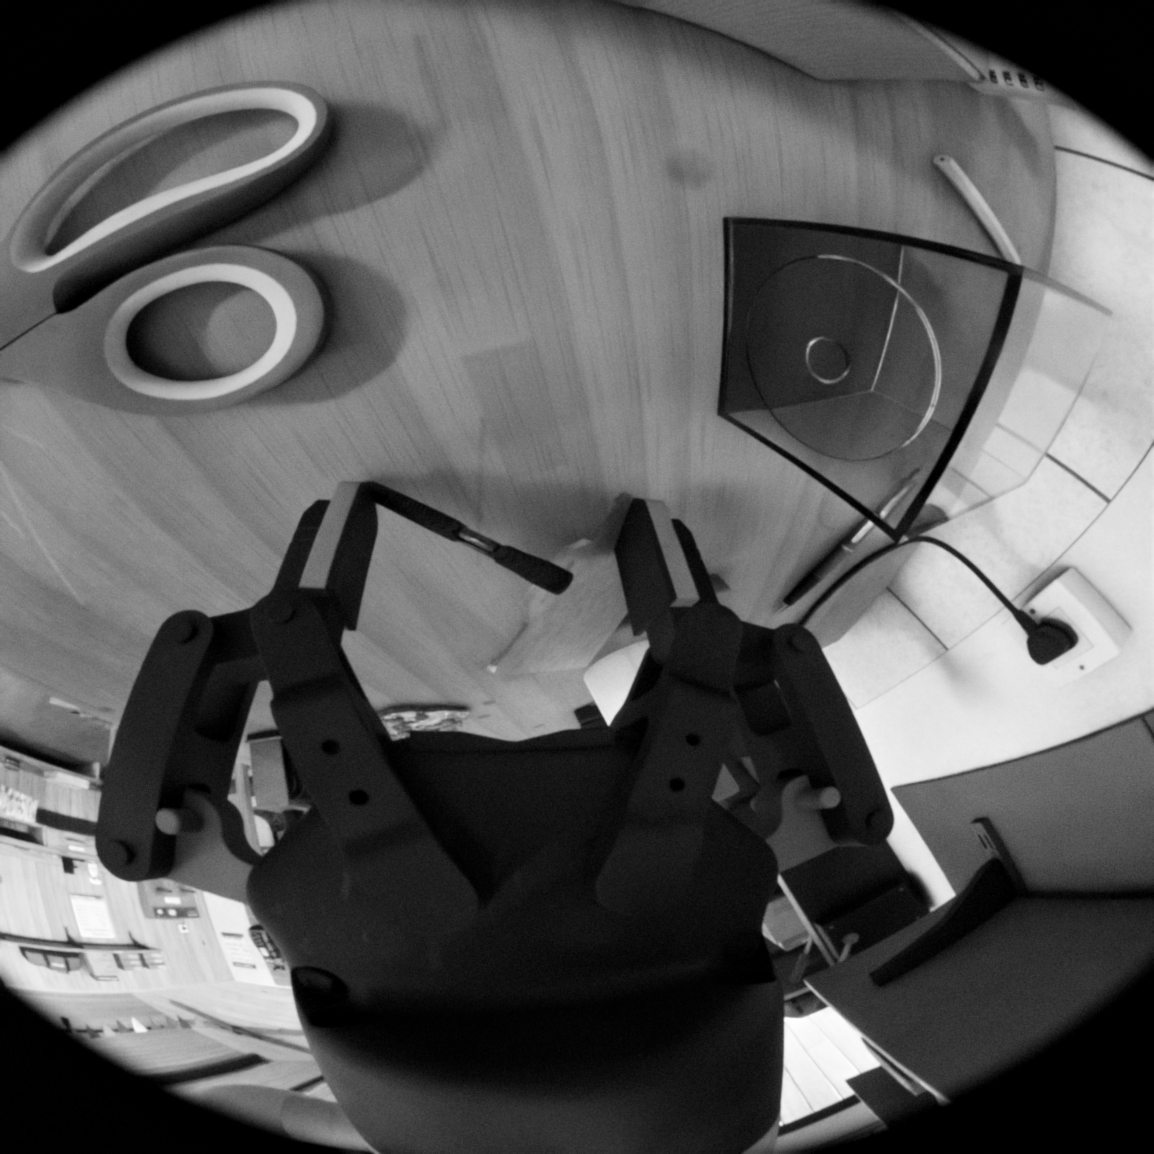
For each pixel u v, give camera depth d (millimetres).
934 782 379
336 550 79
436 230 64
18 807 800
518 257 75
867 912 397
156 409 62
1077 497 169
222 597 125
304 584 72
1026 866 207
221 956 1458
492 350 94
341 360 82
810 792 65
